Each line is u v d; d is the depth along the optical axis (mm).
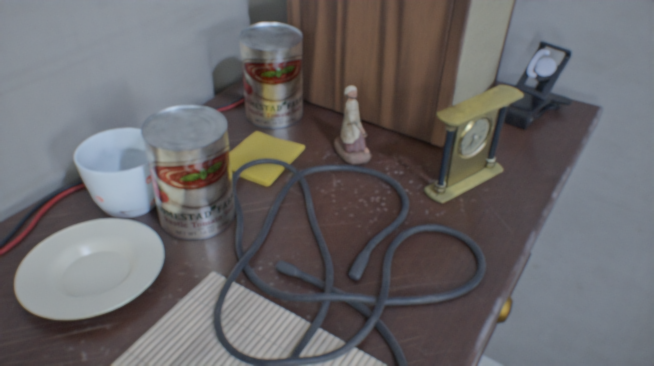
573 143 747
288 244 588
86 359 481
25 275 532
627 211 952
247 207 634
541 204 648
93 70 671
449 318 517
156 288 540
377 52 711
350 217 624
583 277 1061
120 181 577
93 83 677
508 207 643
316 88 795
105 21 664
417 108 721
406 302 524
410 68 697
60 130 662
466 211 636
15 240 584
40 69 617
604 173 939
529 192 665
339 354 474
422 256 578
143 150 644
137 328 504
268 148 721
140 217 619
